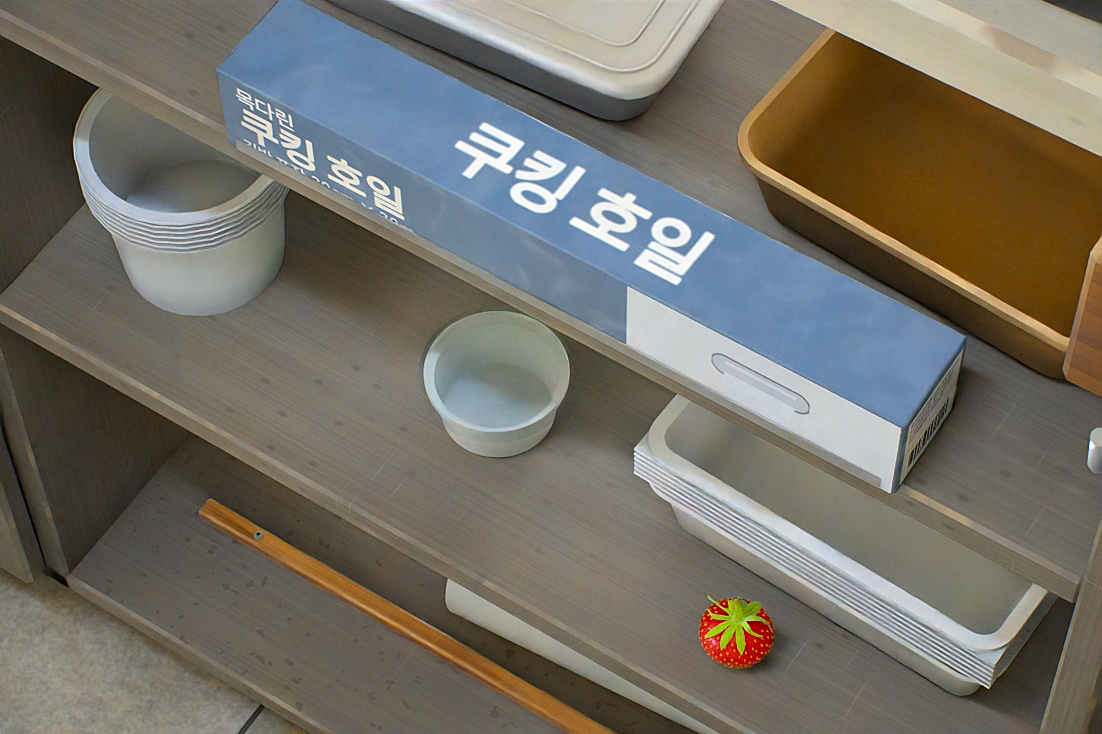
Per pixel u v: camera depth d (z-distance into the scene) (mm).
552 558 1353
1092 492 1067
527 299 1113
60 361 1533
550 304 1107
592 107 1156
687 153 1158
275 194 1374
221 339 1425
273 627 1644
